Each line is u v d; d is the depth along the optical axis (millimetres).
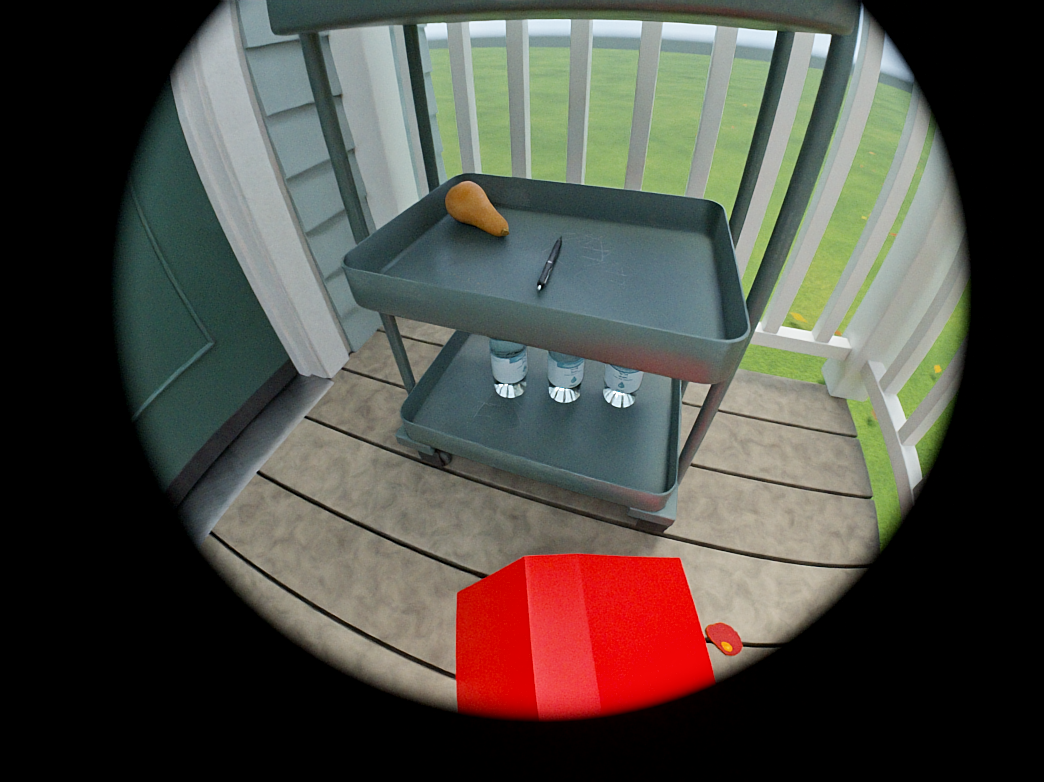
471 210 561
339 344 866
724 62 540
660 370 349
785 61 363
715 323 411
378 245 481
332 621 471
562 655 352
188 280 581
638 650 380
